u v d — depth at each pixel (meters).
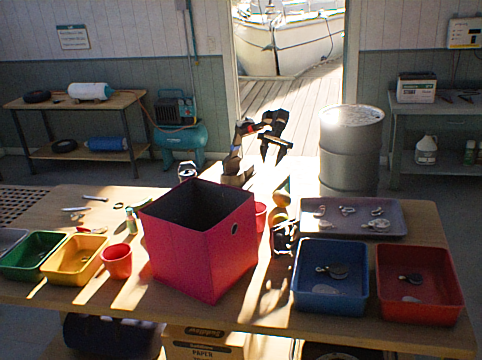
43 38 4.227
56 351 2.114
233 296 1.404
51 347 2.138
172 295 1.430
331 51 8.541
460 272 2.690
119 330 1.927
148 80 4.191
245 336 1.734
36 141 4.845
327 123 3.123
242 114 5.664
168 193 1.479
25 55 4.360
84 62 4.252
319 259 1.523
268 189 2.267
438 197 3.488
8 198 2.442
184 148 4.200
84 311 1.435
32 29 4.208
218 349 1.729
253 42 7.997
